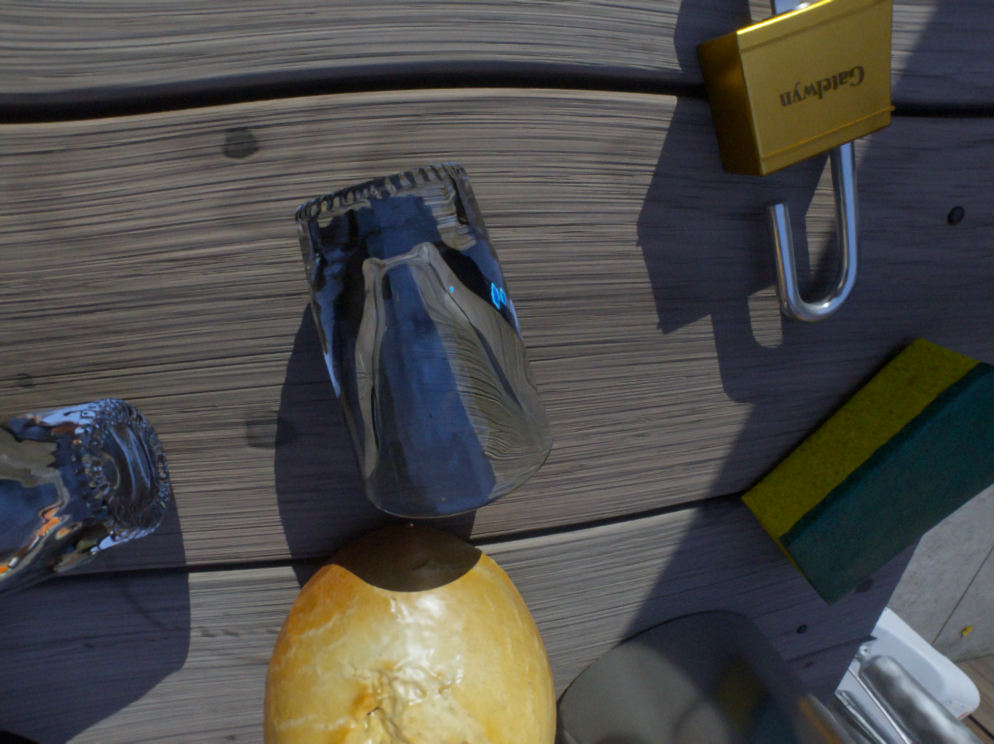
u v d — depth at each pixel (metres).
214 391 0.134
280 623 0.173
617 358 0.152
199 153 0.109
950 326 0.176
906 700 1.294
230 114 0.107
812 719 0.165
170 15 0.096
